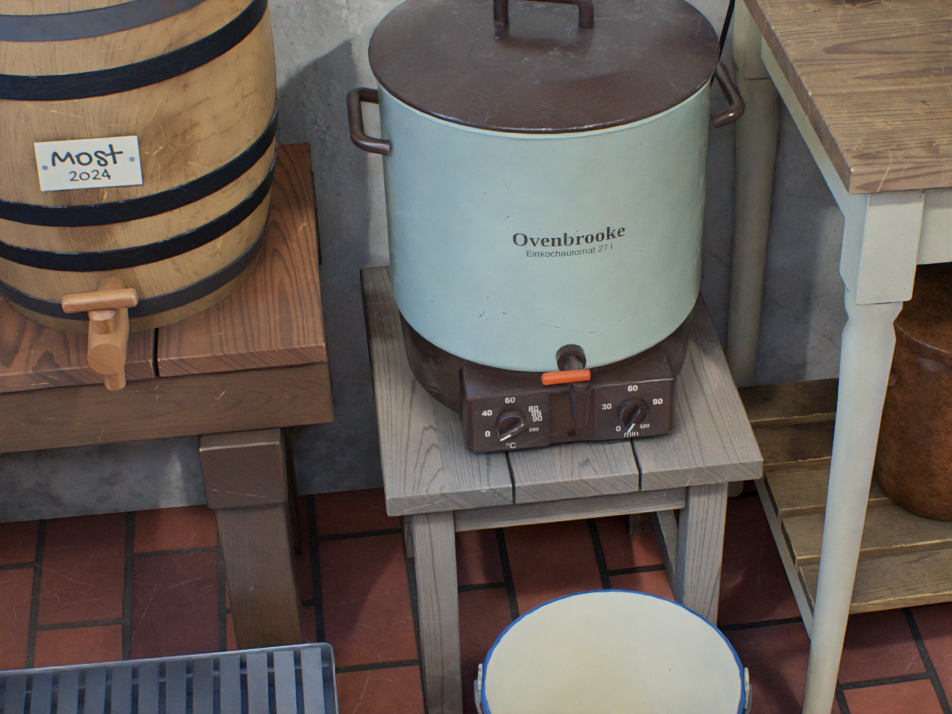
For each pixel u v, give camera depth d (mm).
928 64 1780
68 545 2505
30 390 1855
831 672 2102
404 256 1923
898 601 2095
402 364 2096
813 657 2096
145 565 2470
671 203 1842
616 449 1965
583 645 2084
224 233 1847
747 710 1904
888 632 2331
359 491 2584
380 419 2016
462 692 2160
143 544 2504
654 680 2097
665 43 1816
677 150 1809
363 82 2190
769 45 1867
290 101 2193
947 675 2266
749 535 2489
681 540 2079
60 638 2359
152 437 1913
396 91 1782
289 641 2124
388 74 1806
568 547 2481
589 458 1954
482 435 1930
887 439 2149
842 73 1766
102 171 1717
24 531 2529
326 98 2197
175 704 2002
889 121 1690
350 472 2566
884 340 1796
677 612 2033
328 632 2361
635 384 1913
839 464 1906
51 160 1703
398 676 2296
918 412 2088
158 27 1666
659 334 1934
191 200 1783
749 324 2364
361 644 2343
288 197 2081
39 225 1764
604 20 1849
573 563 2455
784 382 2564
